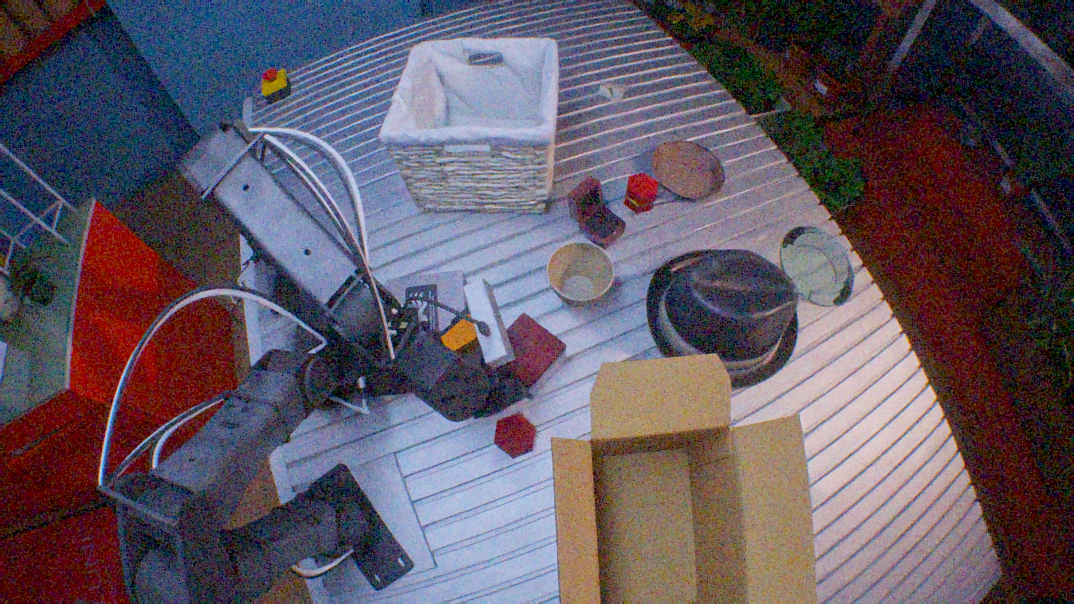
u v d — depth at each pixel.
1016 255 0.813
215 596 0.225
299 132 0.445
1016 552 0.672
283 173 0.886
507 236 0.794
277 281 0.747
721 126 0.900
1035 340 0.636
